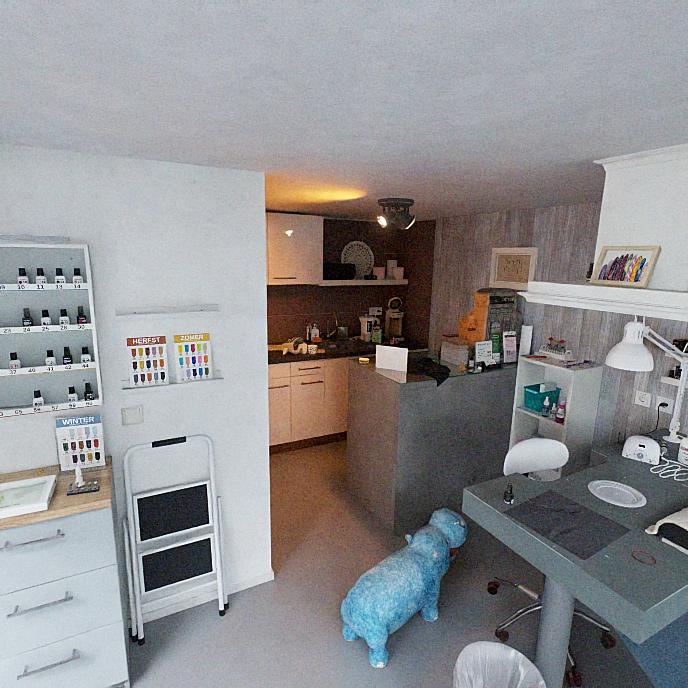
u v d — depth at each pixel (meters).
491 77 0.837
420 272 4.154
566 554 1.325
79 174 1.566
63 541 1.448
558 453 2.044
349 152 1.474
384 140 1.311
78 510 1.433
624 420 2.542
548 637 1.450
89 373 1.696
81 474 1.542
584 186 2.064
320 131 1.229
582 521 1.492
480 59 0.762
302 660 1.824
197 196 1.762
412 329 4.338
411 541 2.134
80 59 0.794
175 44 0.729
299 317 4.138
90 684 1.583
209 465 2.003
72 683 1.552
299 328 4.160
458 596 2.185
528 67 0.790
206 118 1.130
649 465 1.912
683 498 1.651
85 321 1.618
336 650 1.873
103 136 1.330
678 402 2.141
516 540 1.474
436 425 2.635
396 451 2.536
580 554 1.325
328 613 2.065
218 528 2.005
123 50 0.755
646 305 1.312
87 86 0.925
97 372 1.645
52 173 1.529
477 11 0.613
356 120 1.122
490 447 2.903
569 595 1.399
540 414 2.773
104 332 1.699
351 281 4.031
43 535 1.416
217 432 1.991
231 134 1.278
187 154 1.553
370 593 1.807
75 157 1.551
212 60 0.787
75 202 1.576
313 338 4.127
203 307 1.845
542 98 0.941
